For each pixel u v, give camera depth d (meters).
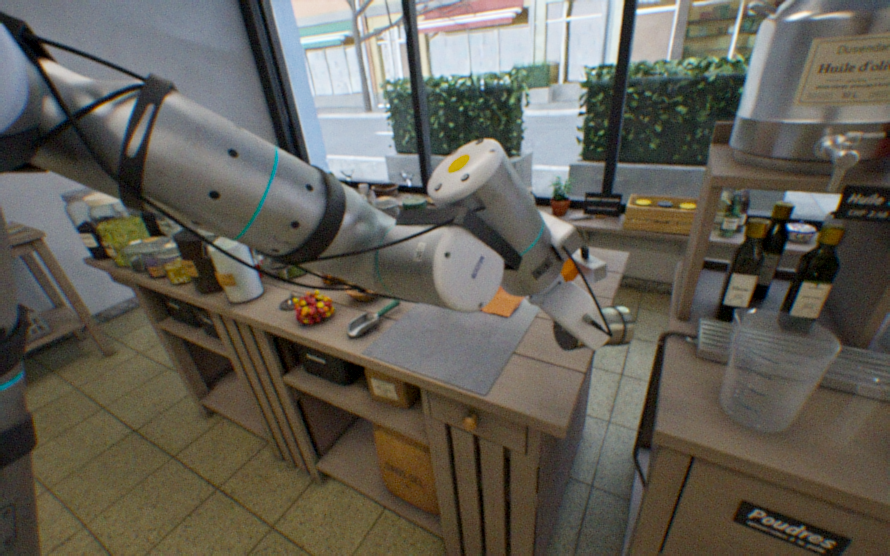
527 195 0.455
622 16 1.885
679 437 0.581
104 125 0.285
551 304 0.530
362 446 1.404
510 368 0.765
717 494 0.608
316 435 1.331
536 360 0.780
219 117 0.343
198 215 0.338
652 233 2.031
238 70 2.964
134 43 2.395
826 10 0.558
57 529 1.327
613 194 2.187
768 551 0.611
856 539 0.531
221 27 2.806
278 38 3.008
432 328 0.898
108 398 1.879
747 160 0.714
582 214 2.342
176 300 1.372
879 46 0.538
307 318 0.930
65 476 1.510
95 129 0.285
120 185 0.296
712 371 0.693
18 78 0.211
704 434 0.582
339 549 1.208
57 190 2.215
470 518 0.992
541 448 0.793
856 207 0.604
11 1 1.947
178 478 1.468
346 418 1.456
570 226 0.490
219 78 2.857
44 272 2.230
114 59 2.327
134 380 1.982
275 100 3.145
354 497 1.353
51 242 2.232
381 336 0.884
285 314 0.999
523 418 0.670
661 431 0.592
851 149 0.535
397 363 0.799
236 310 1.033
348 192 0.423
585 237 2.366
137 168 0.295
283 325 0.955
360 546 1.212
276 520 1.302
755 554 0.626
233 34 2.886
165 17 2.508
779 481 0.535
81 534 1.306
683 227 1.963
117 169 0.292
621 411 1.596
